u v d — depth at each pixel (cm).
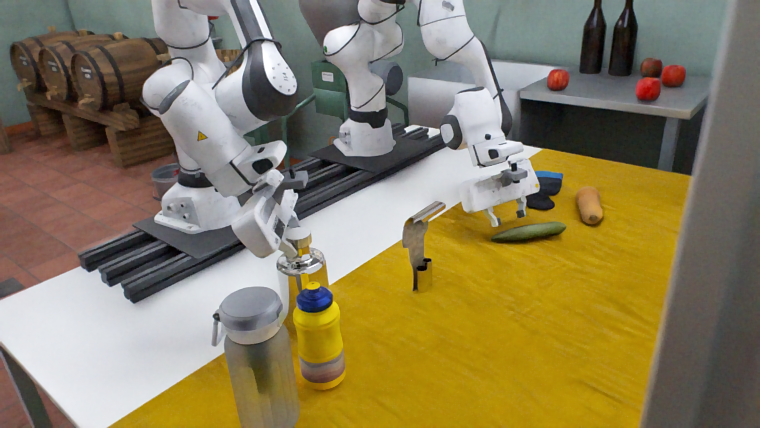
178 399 89.9
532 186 130.9
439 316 105.9
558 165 171.4
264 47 87.4
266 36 88.9
